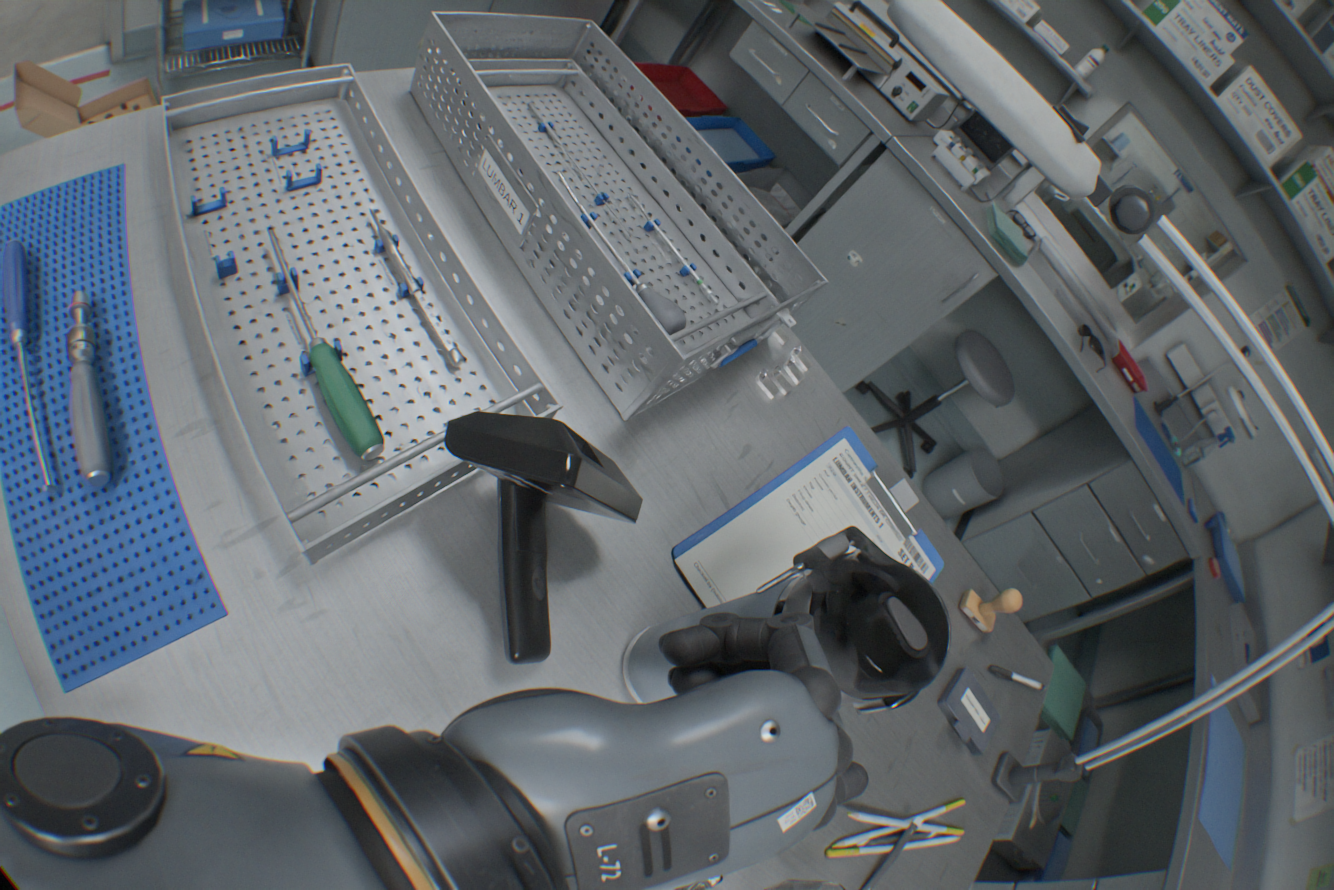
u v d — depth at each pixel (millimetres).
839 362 2053
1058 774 415
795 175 2665
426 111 589
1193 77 1299
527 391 426
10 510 127
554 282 520
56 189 241
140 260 297
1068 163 257
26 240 204
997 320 2290
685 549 470
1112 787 1235
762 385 649
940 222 1673
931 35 257
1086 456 1766
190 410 282
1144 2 1503
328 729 229
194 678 187
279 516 293
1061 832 1145
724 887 282
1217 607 1227
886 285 1851
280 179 427
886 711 467
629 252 652
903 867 349
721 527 504
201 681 189
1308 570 1266
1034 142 251
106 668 139
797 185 2492
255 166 414
